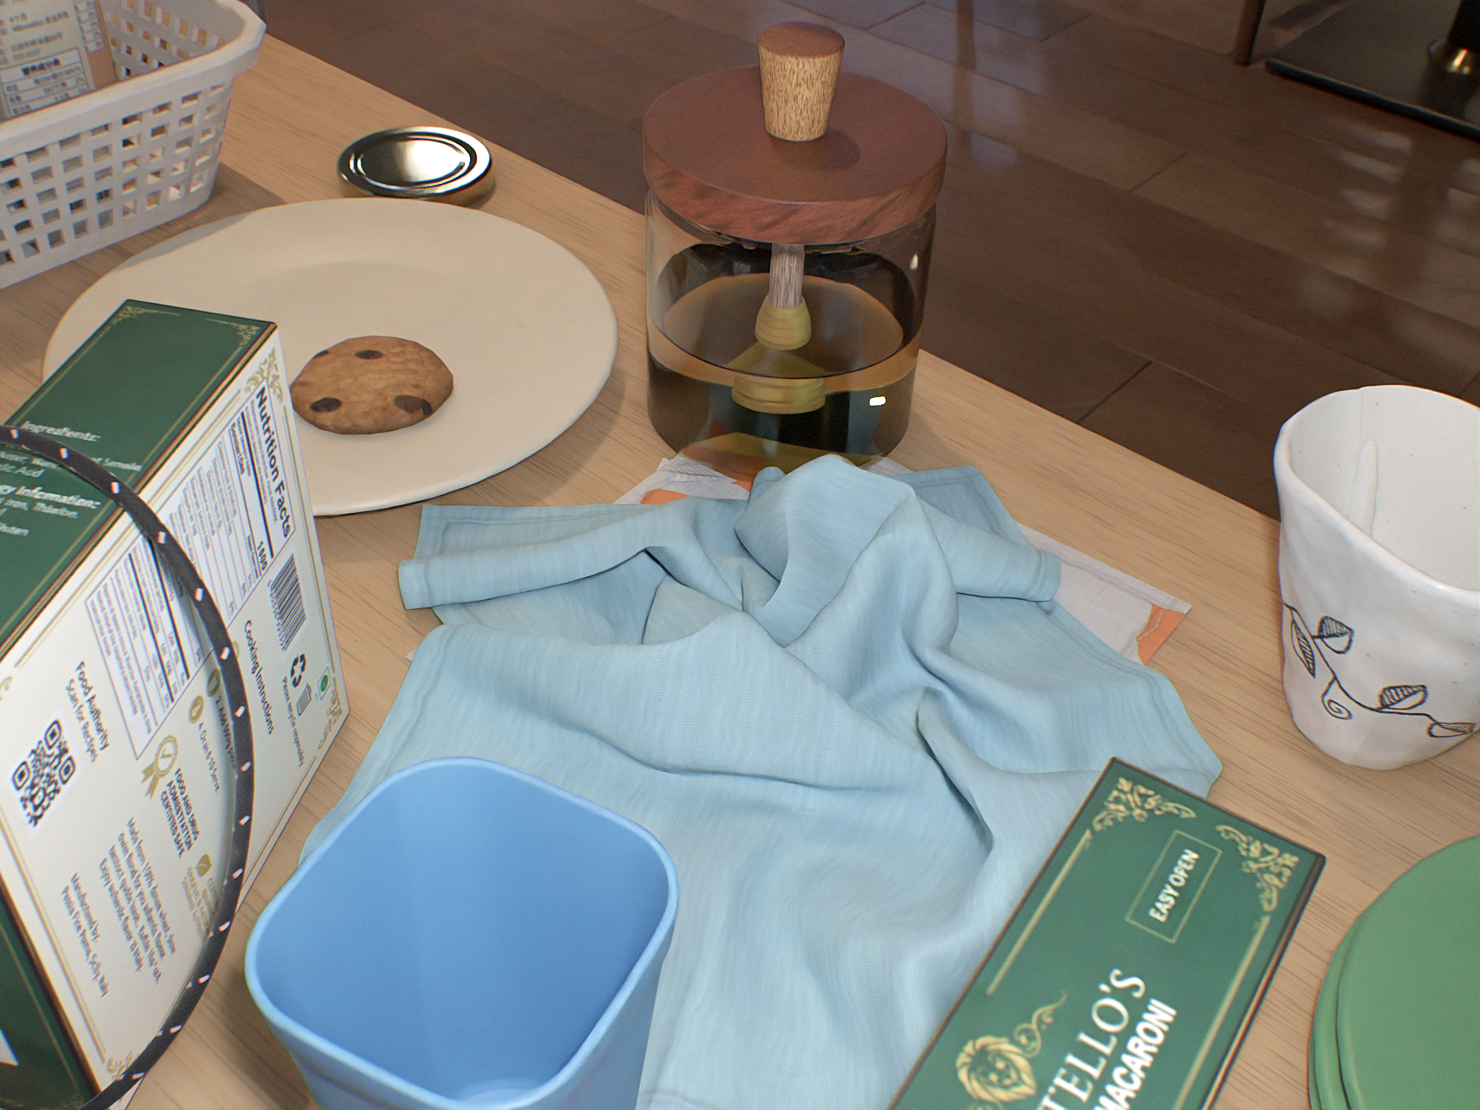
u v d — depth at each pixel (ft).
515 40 6.914
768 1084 1.139
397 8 7.129
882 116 1.596
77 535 0.950
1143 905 0.771
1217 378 5.107
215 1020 1.175
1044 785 1.221
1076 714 1.396
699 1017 1.149
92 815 0.999
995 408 1.823
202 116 1.995
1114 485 1.721
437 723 1.400
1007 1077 0.697
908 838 1.322
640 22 7.123
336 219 1.997
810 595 1.433
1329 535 1.254
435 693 1.411
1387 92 6.706
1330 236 5.868
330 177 2.180
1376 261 5.739
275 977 0.871
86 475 0.970
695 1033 1.139
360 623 1.506
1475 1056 1.094
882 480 1.459
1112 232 5.820
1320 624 1.328
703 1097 1.104
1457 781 1.410
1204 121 6.578
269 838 1.283
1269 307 5.459
